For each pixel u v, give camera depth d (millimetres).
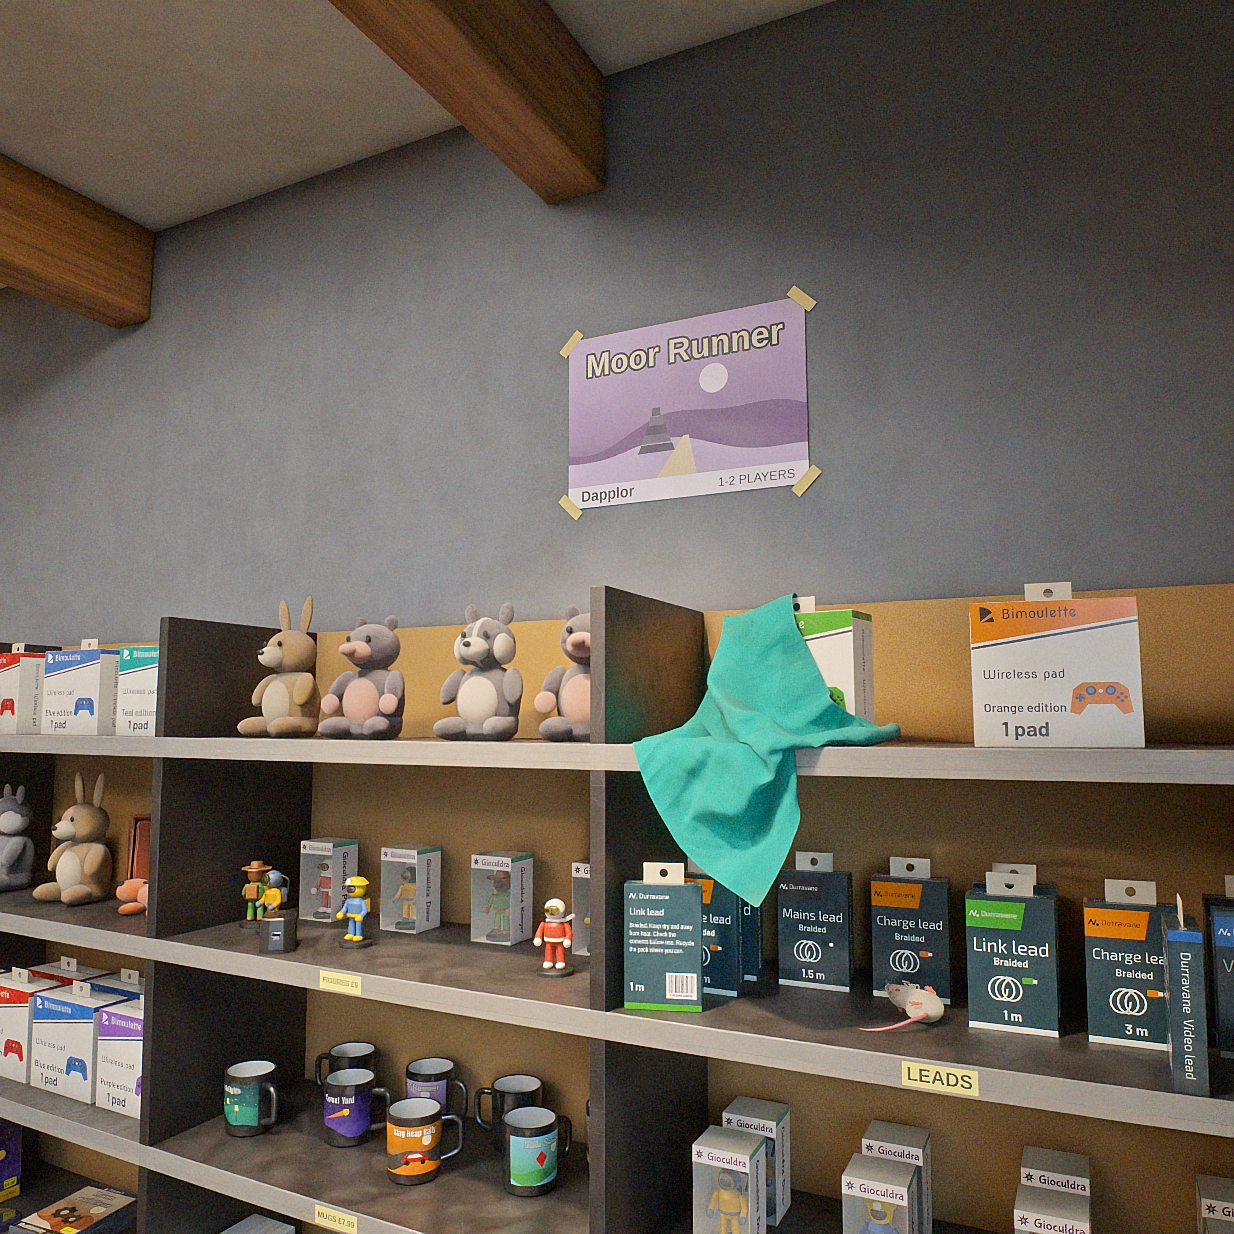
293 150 1897
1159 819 1180
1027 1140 1210
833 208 1464
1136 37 1287
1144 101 1276
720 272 1541
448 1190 1332
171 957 1513
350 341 1895
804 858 1268
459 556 1721
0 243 1878
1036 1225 1004
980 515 1324
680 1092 1317
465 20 1283
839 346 1439
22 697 1890
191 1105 1529
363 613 1810
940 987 1163
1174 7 1269
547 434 1661
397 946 1461
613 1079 1139
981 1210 1225
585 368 1637
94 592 2185
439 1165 1378
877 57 1455
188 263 2148
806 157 1492
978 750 973
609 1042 1135
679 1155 1303
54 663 1852
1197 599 1184
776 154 1516
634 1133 1183
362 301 1891
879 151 1439
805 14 1516
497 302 1739
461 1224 1240
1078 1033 1042
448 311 1789
